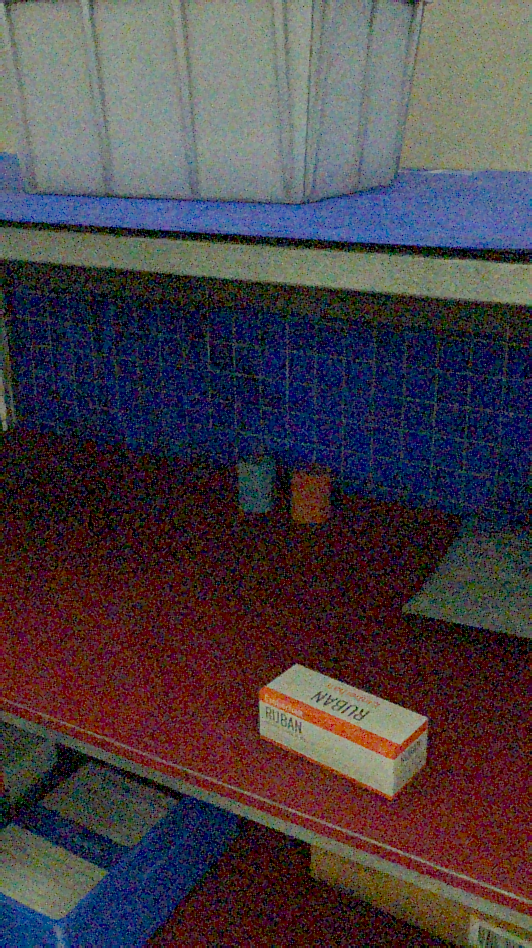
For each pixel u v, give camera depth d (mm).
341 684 934
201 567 1296
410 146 2542
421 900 1314
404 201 885
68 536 1394
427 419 1463
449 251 615
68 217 787
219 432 1673
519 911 756
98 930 1201
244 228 703
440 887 791
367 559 1312
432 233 665
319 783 883
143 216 793
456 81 2431
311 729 896
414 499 1521
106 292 1700
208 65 855
